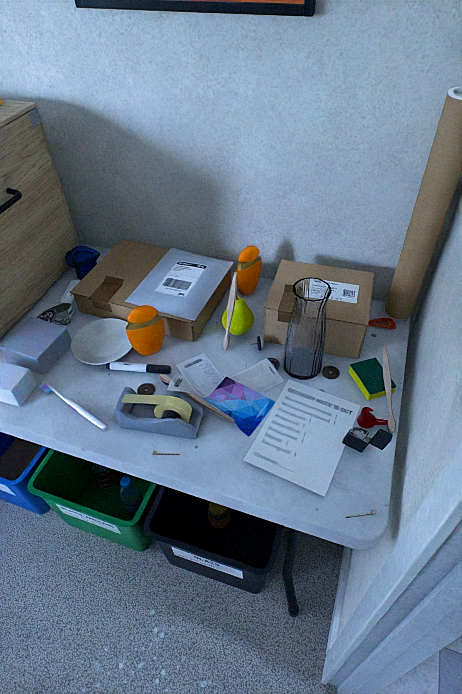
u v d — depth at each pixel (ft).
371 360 2.997
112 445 2.694
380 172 2.928
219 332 3.334
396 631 2.282
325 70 2.634
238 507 2.505
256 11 2.492
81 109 3.341
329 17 2.454
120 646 4.052
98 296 3.333
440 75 2.465
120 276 3.499
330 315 2.926
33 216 3.372
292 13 2.443
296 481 2.472
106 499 5.006
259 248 3.663
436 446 1.958
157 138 3.295
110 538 4.607
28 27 3.051
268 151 3.082
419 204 2.761
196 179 3.420
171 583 4.401
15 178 3.128
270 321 3.095
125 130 3.338
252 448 2.638
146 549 4.610
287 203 3.303
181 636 4.091
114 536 4.478
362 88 2.634
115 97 3.186
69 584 4.423
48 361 3.094
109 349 3.208
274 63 2.699
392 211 3.079
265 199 3.341
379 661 2.711
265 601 4.268
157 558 4.567
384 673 3.008
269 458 2.587
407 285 3.136
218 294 3.498
